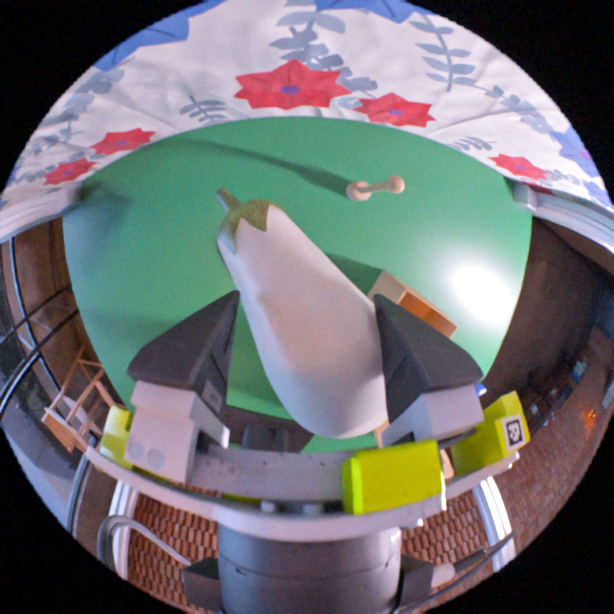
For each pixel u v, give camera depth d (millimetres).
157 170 179
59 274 867
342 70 77
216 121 157
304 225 227
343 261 247
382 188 134
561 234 724
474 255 246
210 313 84
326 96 121
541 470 746
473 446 51
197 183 195
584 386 1236
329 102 133
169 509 1066
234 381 321
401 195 213
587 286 1196
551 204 136
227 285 252
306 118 170
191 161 182
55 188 104
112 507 158
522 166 117
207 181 196
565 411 1213
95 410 1176
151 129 124
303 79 93
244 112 148
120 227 203
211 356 70
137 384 52
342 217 224
